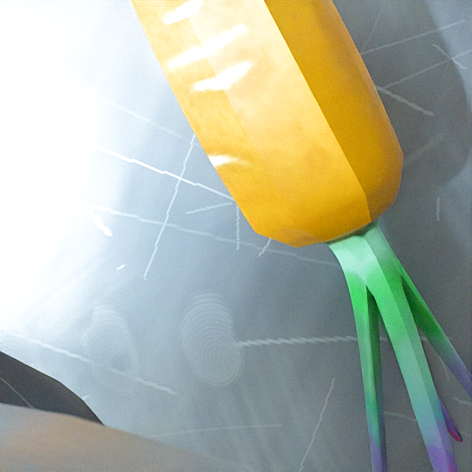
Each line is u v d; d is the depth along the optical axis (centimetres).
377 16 21.6
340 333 22.6
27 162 22.2
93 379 22.8
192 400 22.9
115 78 21.9
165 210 22.3
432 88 21.8
